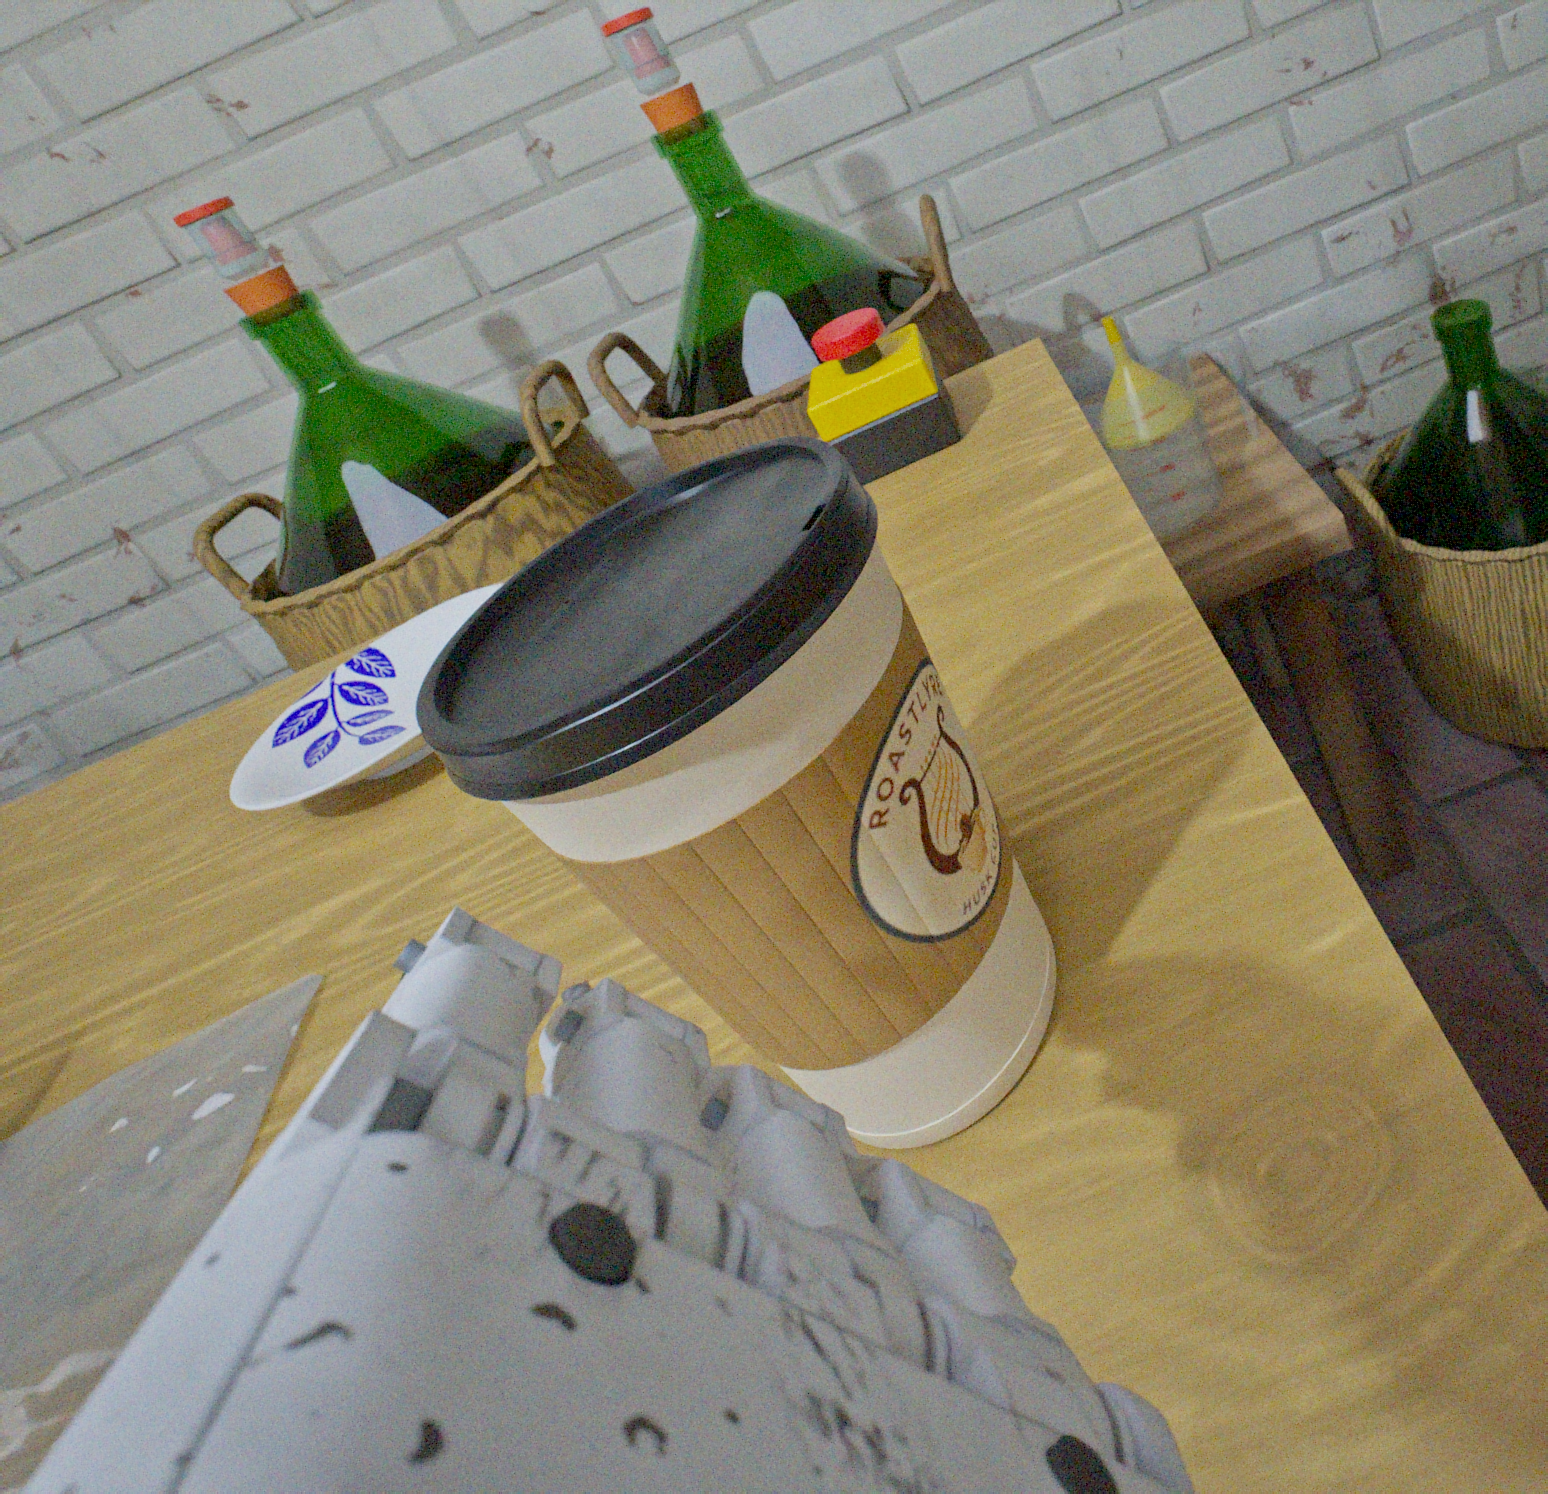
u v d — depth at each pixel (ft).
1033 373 1.999
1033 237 3.759
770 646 0.569
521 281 3.581
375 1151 0.206
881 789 0.644
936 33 3.447
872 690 0.641
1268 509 2.853
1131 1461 0.283
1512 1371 0.537
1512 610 3.236
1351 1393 0.554
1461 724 3.666
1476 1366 0.544
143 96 3.219
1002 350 3.901
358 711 1.738
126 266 3.386
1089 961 0.841
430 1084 0.268
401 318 3.566
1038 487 1.585
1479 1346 0.550
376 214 3.433
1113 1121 0.724
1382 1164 0.639
